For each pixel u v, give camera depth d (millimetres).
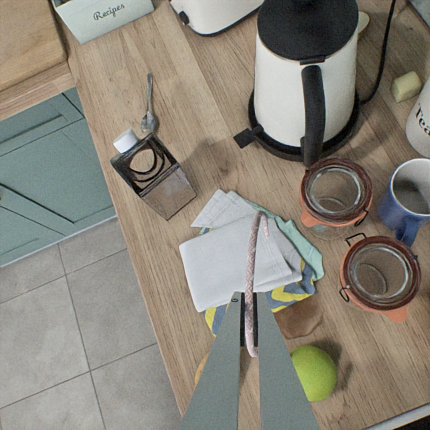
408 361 538
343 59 472
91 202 1389
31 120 931
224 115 697
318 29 452
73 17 740
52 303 1632
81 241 1689
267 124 609
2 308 1666
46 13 818
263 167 656
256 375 567
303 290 571
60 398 1516
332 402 540
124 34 790
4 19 835
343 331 563
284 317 582
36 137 978
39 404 1524
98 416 1472
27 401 1535
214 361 167
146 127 714
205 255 610
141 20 793
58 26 828
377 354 547
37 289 1662
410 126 603
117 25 792
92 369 1528
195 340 596
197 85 725
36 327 1615
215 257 603
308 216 495
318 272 590
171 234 651
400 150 623
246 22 746
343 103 553
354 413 532
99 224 1697
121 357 1521
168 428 1417
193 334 599
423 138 579
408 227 506
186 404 573
